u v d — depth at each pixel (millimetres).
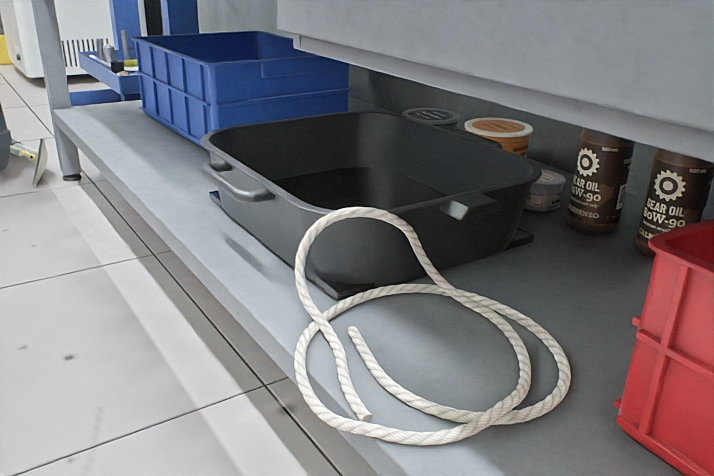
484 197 690
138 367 850
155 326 943
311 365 574
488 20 305
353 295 682
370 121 1042
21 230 1244
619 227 883
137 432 737
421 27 346
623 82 253
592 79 265
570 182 1053
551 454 479
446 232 714
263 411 775
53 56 1391
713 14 220
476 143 887
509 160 841
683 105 235
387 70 401
